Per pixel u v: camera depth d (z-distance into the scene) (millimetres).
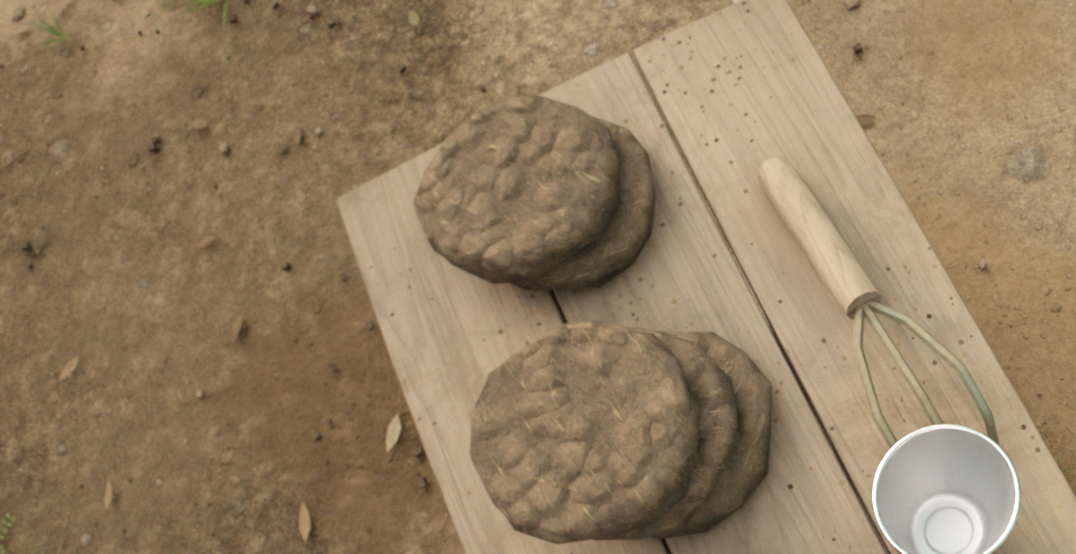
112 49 1404
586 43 1380
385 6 1406
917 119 1346
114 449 1247
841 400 775
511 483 662
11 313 1297
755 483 743
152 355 1277
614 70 846
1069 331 1275
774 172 786
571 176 750
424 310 795
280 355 1273
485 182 750
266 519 1223
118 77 1390
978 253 1300
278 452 1242
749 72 843
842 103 835
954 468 717
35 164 1357
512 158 755
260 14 1409
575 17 1391
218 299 1294
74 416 1259
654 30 1383
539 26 1388
